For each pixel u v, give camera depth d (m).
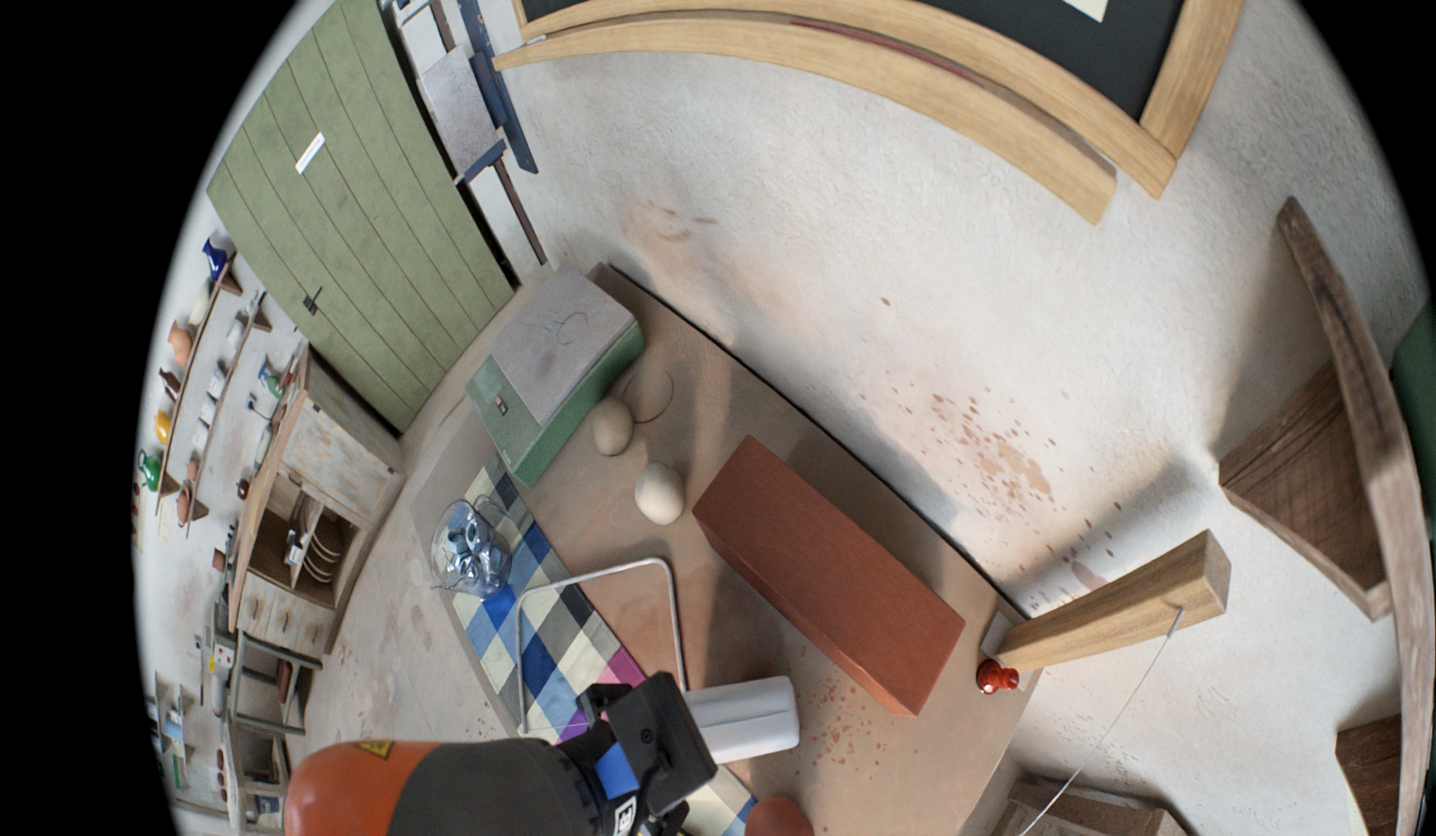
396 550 1.478
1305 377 0.100
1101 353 0.256
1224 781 0.365
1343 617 0.107
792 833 0.447
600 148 0.510
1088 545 0.404
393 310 1.239
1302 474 0.101
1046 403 0.337
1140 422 0.261
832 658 0.554
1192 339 0.179
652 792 0.220
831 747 0.547
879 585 0.486
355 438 1.144
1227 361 0.160
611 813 0.237
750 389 0.704
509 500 0.654
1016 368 0.340
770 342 0.631
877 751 0.544
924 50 0.183
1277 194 0.061
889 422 0.557
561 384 0.620
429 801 0.106
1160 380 0.222
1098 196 0.125
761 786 0.533
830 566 0.493
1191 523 0.262
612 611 0.601
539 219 0.952
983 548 0.587
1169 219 0.144
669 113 0.375
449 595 0.606
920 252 0.330
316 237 0.587
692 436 0.680
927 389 0.456
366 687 1.268
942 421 0.474
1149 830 0.537
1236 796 0.346
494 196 1.411
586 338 0.646
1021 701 0.555
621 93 0.382
